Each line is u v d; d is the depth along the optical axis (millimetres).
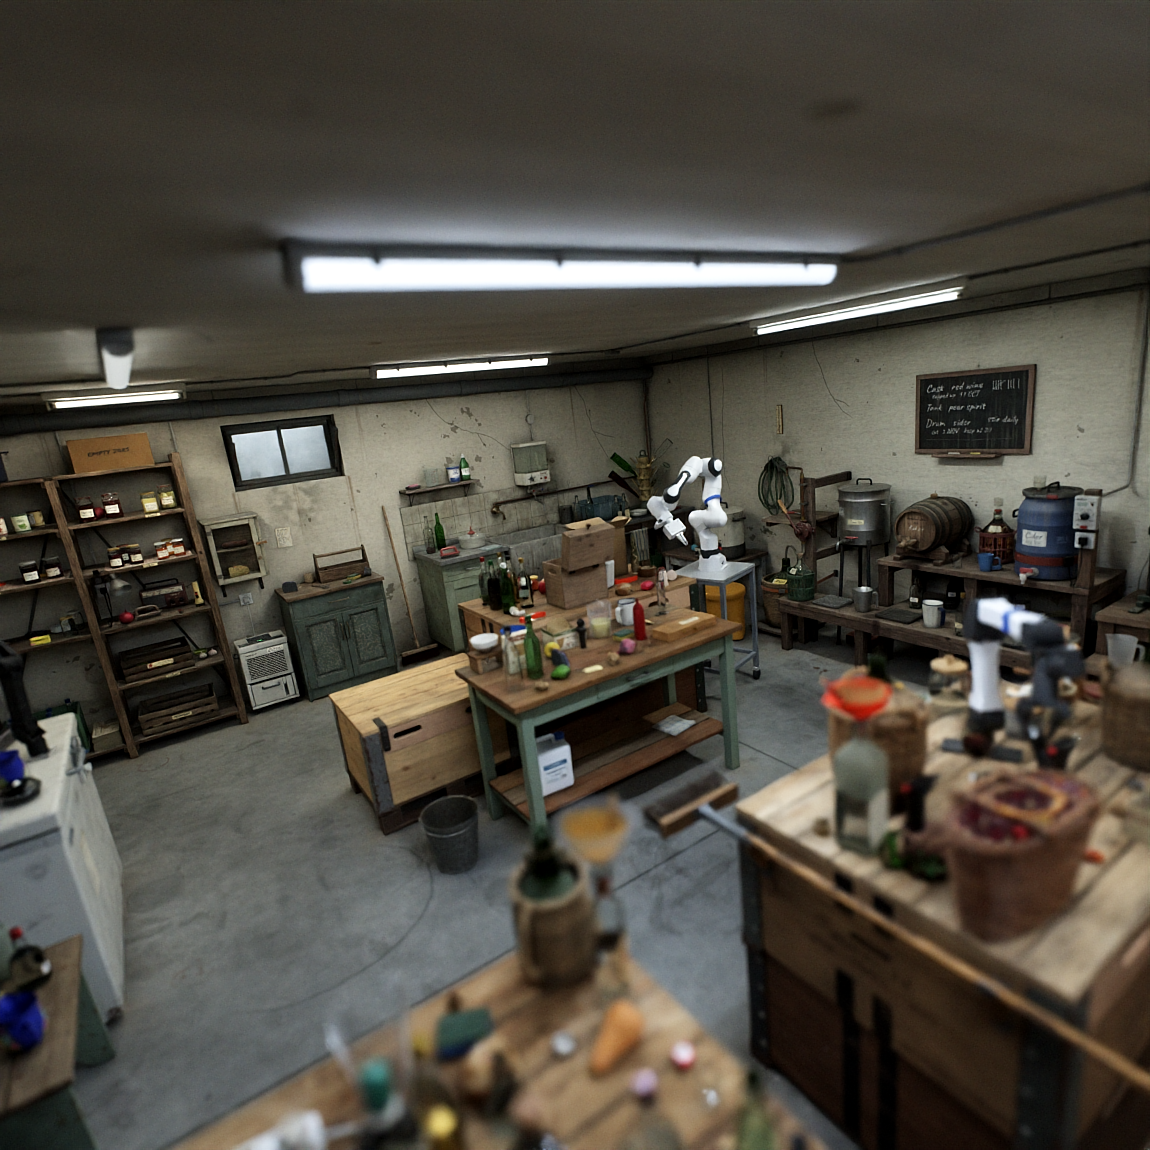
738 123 914
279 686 5036
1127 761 1821
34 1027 1787
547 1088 1147
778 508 5696
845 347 4960
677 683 4119
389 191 1029
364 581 5169
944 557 4272
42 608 4481
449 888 2946
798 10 647
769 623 5463
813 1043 1828
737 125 921
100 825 2994
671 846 3057
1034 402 4038
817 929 1705
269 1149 1054
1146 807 1608
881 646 4722
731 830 1796
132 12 539
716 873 2857
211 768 4259
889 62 781
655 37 667
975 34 736
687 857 2974
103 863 2817
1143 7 718
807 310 3634
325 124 777
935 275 2820
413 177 980
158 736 4571
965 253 2306
